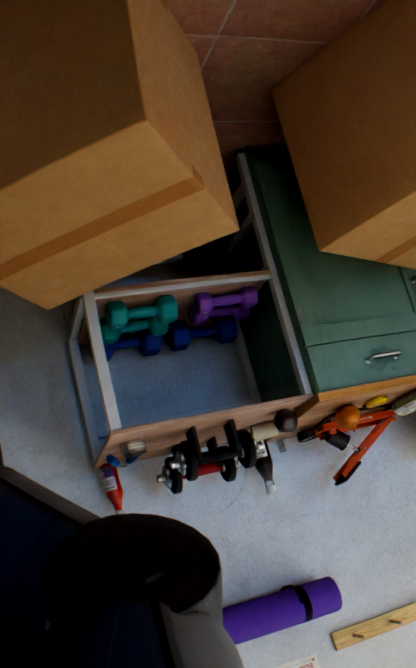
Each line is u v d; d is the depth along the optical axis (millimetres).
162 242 1478
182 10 1484
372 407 2193
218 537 2115
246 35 1658
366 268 2215
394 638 2292
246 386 2335
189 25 1544
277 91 1901
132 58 1082
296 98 1862
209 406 2245
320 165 1814
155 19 1291
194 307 2072
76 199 1192
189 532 73
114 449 1822
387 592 2339
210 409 2206
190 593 64
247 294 2083
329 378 2012
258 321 2236
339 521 2342
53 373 2008
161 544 70
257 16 1602
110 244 1399
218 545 2107
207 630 61
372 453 2493
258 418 2035
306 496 2313
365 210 1738
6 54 1120
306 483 2329
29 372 1968
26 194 1110
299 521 2271
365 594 2297
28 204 1140
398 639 2298
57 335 2051
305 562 2232
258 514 2208
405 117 1673
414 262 2125
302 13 1648
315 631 2166
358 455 2288
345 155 1770
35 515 70
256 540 2175
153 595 63
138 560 67
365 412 2341
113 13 1107
